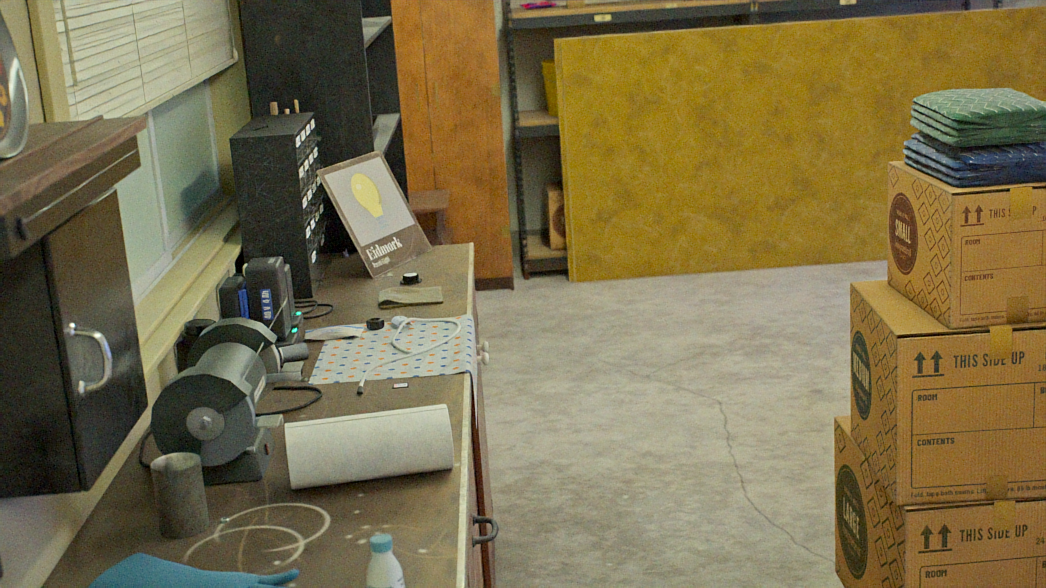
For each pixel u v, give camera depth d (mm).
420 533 2055
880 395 3181
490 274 6883
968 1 7345
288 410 2615
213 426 2189
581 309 6505
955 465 3080
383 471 2234
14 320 1761
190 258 3214
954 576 3138
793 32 6803
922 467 3081
